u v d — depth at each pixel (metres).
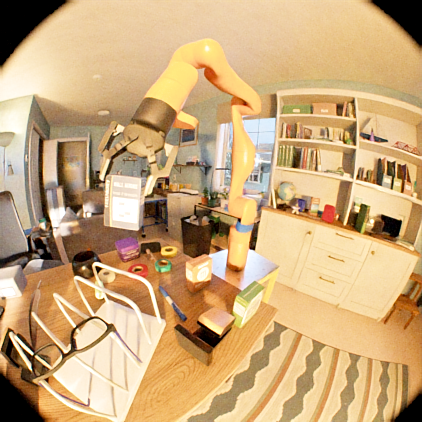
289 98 1.176
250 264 0.718
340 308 1.053
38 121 1.017
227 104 1.858
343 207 1.249
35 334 0.106
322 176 1.252
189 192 2.257
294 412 0.304
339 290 1.037
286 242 1.350
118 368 0.145
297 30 0.461
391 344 0.437
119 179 0.221
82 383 0.082
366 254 0.854
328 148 1.157
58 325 0.170
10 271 0.150
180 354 0.220
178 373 0.179
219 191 2.287
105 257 0.488
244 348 0.244
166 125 0.216
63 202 1.971
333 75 0.855
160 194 2.701
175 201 2.149
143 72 1.188
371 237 0.808
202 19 0.489
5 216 0.329
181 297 0.377
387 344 0.464
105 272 0.392
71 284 0.308
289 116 1.197
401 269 0.617
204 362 0.198
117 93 1.556
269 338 0.867
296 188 1.563
